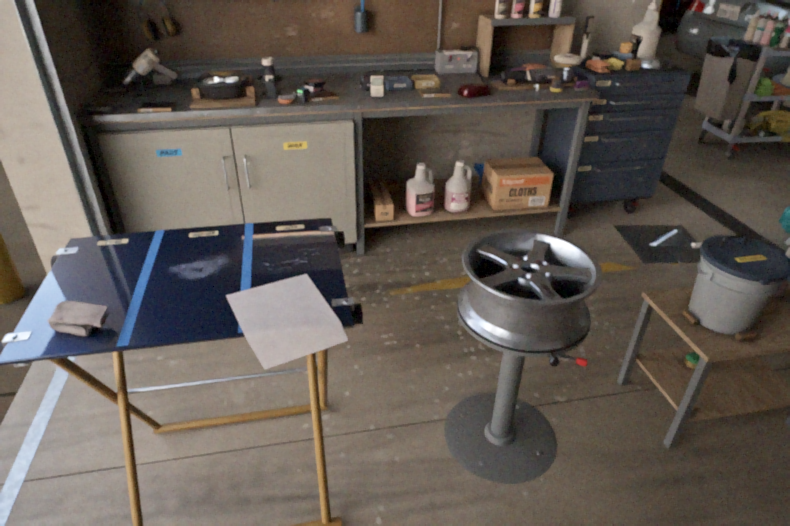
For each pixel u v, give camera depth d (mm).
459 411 2171
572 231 3425
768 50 4032
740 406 2014
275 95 2690
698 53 5913
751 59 4060
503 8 2930
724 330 1868
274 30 2929
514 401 1941
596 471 1951
